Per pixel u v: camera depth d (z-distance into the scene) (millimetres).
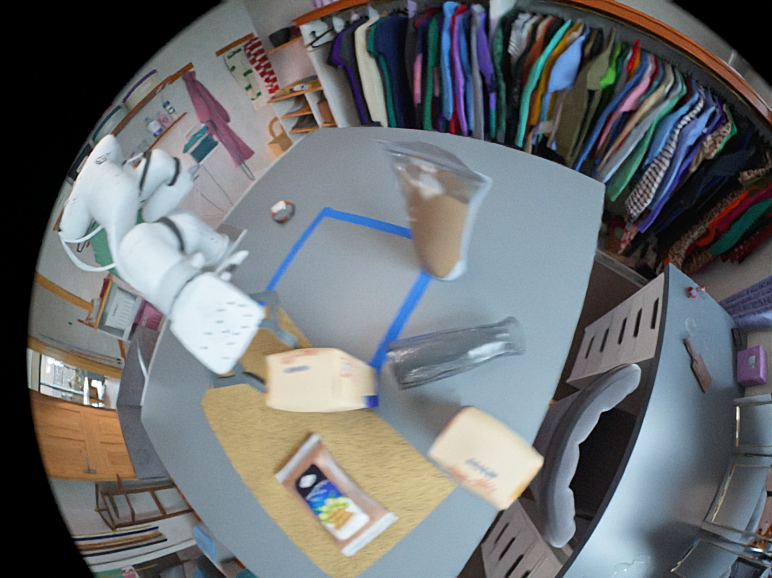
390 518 363
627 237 1095
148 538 435
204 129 700
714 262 864
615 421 801
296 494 350
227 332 222
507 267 465
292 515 364
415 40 471
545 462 543
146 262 130
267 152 1530
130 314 786
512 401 407
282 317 459
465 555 345
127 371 678
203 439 406
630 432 785
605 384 548
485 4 337
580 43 286
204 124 710
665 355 559
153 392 442
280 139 1533
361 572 335
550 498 493
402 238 492
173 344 474
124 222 109
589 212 497
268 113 1209
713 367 537
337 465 372
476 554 1074
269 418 411
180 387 440
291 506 368
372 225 506
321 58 610
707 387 517
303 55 744
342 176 563
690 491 452
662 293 639
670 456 490
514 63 507
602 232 1352
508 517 1012
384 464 386
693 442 490
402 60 640
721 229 557
